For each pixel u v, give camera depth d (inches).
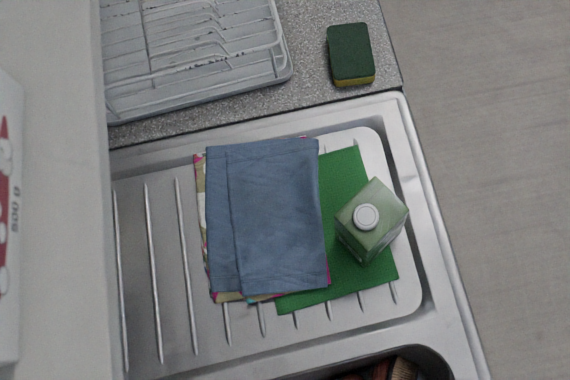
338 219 28.73
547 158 72.68
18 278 12.29
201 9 38.71
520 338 64.07
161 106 36.88
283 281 32.21
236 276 32.56
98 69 14.89
